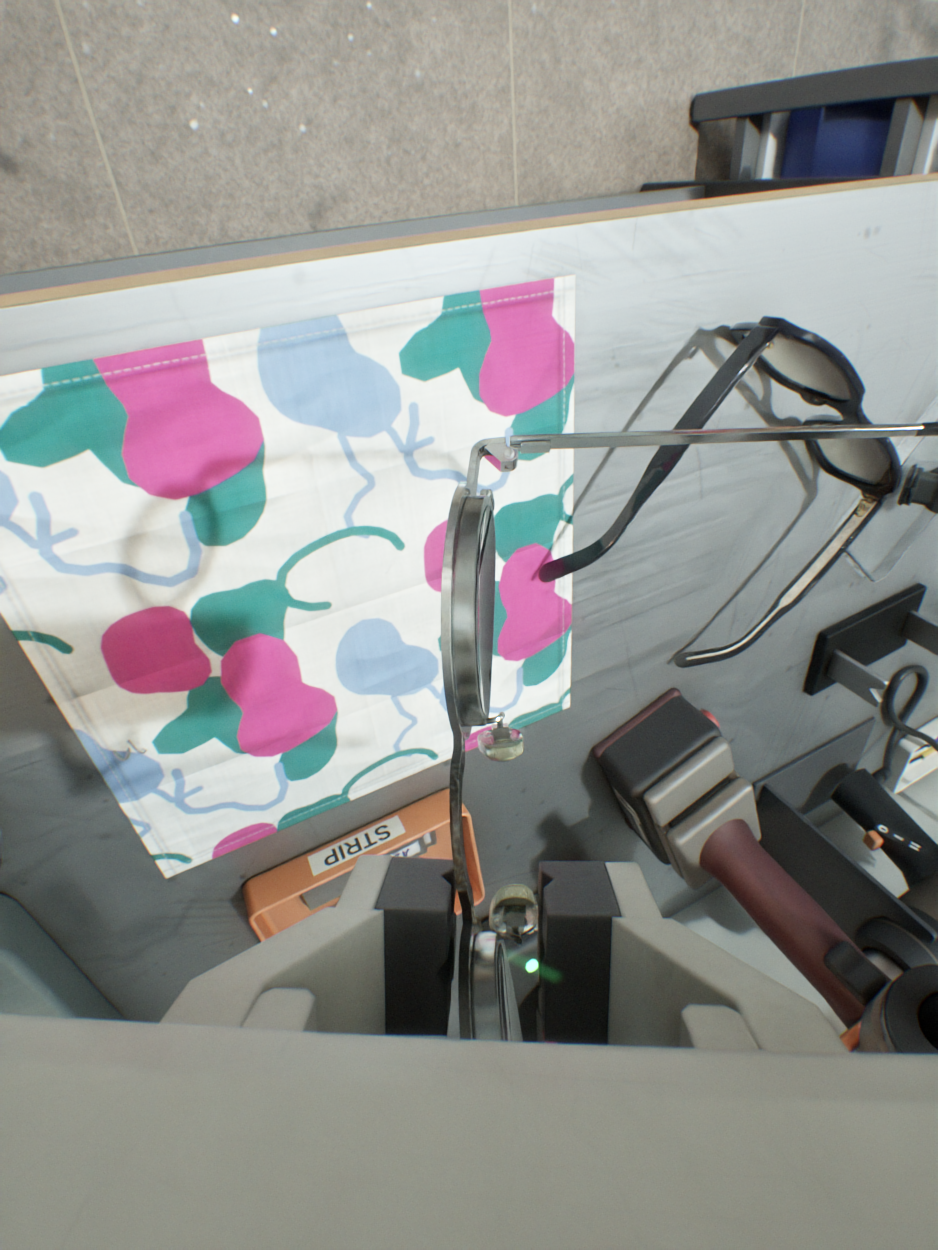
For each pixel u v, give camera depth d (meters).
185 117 0.806
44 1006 0.259
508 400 0.249
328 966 0.072
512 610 0.306
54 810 0.250
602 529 0.308
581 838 0.446
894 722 0.581
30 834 0.250
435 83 0.910
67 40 0.723
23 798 0.241
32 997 0.253
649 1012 0.073
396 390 0.227
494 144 0.985
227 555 0.229
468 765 0.351
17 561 0.199
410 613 0.279
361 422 0.227
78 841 0.262
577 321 0.247
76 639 0.220
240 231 0.895
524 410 0.255
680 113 1.091
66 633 0.217
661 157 1.115
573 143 1.037
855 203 0.279
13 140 0.745
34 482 0.191
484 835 0.391
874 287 0.310
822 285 0.294
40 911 0.271
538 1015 0.446
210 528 0.222
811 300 0.295
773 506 0.359
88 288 0.188
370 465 0.237
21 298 0.182
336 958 0.073
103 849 0.270
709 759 0.362
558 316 0.241
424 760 0.331
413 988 0.081
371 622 0.273
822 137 1.063
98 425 0.191
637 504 0.264
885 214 0.290
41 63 0.722
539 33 0.936
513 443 0.113
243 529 0.227
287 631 0.256
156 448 0.201
